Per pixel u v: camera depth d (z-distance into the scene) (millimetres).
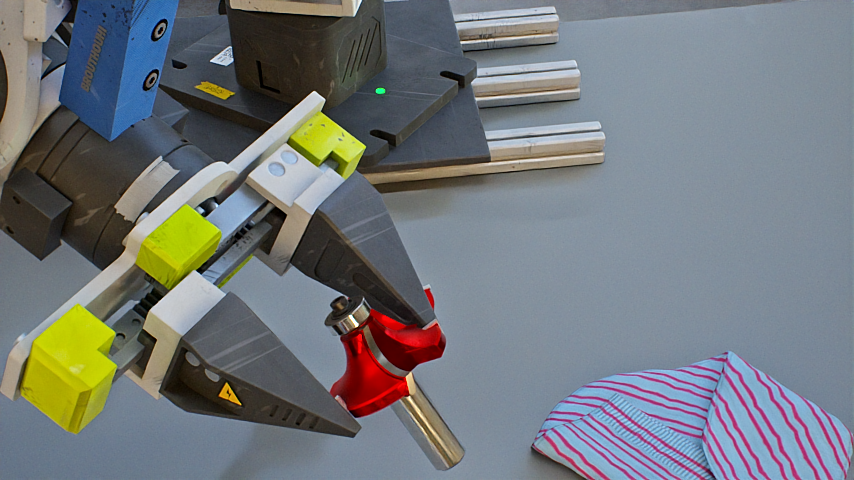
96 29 439
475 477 672
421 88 889
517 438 691
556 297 776
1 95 438
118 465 685
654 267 794
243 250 485
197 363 439
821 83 945
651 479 656
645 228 824
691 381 716
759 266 792
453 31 964
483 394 717
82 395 415
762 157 878
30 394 429
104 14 434
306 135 522
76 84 456
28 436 703
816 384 716
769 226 822
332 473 676
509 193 856
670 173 867
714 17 1021
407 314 485
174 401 452
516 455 682
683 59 976
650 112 923
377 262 482
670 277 787
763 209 835
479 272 796
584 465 661
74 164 461
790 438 675
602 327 755
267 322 766
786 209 834
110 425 707
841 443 674
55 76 468
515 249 811
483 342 748
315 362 740
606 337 749
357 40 872
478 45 991
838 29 1001
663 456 673
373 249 483
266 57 869
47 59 454
